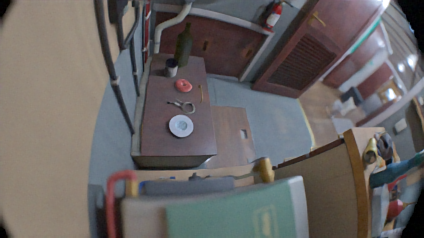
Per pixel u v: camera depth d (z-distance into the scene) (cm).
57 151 12.6
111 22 24.3
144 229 15.8
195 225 16.5
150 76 81.0
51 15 7.0
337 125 182.6
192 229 16.2
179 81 81.1
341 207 24.1
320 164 35.1
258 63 129.3
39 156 8.9
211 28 94.8
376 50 123.9
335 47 88.7
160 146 64.6
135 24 44.1
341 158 28.1
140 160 70.6
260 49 112.3
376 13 36.9
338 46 86.7
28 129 7.4
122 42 33.6
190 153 66.9
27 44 5.2
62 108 14.0
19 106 5.9
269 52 116.6
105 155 31.2
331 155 31.6
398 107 42.3
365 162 21.4
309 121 158.8
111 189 18.9
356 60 161.8
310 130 151.3
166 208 16.7
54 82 11.5
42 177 8.8
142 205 17.4
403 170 9.5
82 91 19.5
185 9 73.3
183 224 16.2
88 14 14.9
